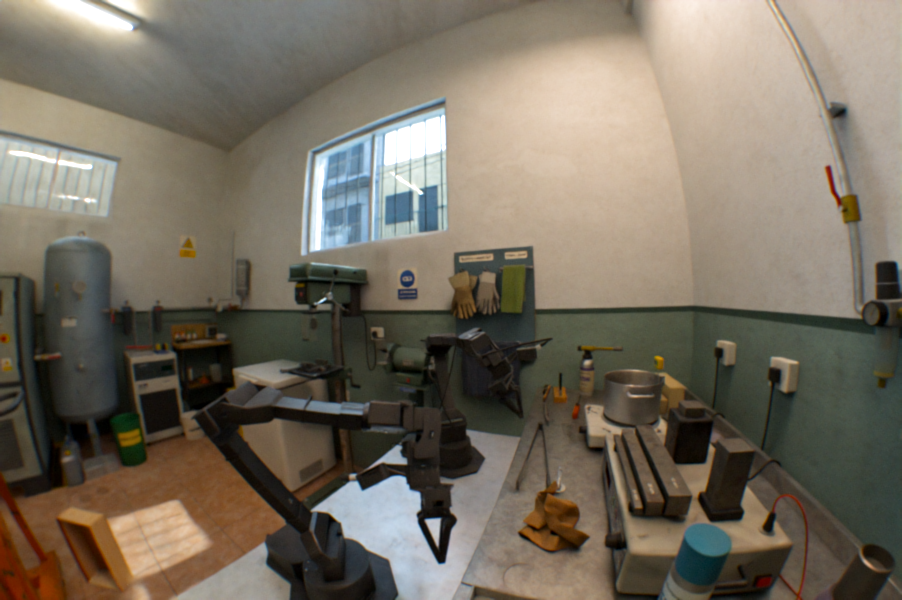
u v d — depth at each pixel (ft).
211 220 9.367
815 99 0.849
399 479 2.468
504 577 1.138
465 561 1.470
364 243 6.524
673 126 3.543
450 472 2.556
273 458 5.053
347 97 6.691
